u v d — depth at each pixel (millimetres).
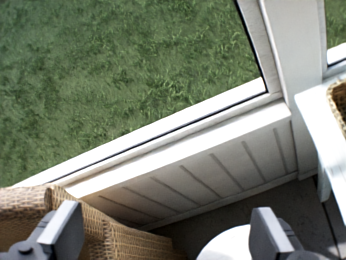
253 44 543
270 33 484
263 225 116
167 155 776
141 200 1048
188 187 1030
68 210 122
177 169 887
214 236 1265
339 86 478
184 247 1298
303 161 1030
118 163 823
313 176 1187
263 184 1177
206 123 741
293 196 1193
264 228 115
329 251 1044
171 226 1360
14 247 91
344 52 619
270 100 711
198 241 1284
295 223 1147
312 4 427
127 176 800
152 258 862
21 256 87
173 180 951
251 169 1016
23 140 2010
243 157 915
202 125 745
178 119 803
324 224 1095
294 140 863
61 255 104
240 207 1269
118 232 747
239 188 1161
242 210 1260
